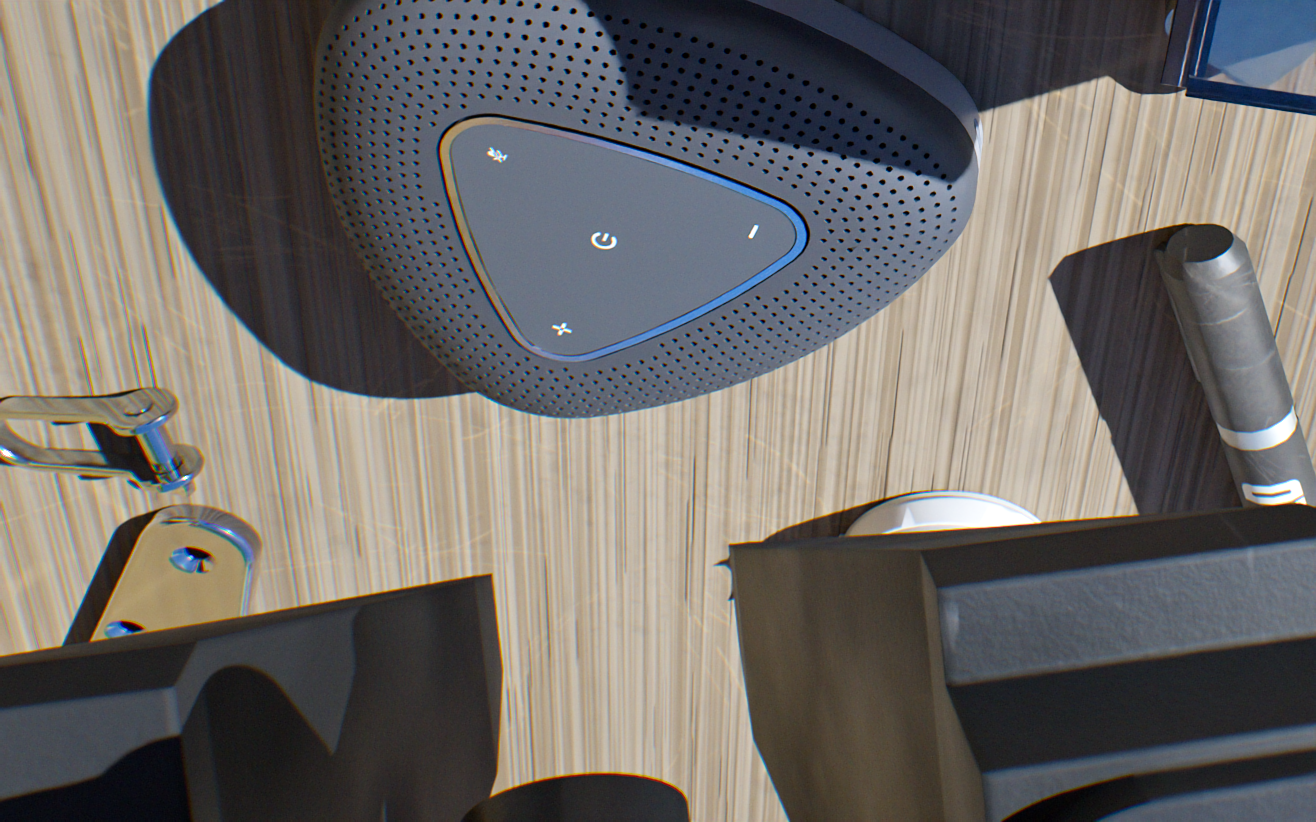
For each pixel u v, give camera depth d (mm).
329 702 126
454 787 152
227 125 397
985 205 400
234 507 464
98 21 383
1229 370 401
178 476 442
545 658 492
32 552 477
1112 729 101
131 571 470
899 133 356
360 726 132
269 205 409
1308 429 433
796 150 352
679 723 505
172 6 380
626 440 445
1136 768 99
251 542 465
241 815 110
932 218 363
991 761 99
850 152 353
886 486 450
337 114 355
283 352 434
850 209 359
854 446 442
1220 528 114
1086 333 419
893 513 446
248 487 460
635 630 484
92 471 446
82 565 479
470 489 457
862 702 130
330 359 434
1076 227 402
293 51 385
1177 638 110
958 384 430
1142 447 438
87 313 429
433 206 362
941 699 110
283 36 383
